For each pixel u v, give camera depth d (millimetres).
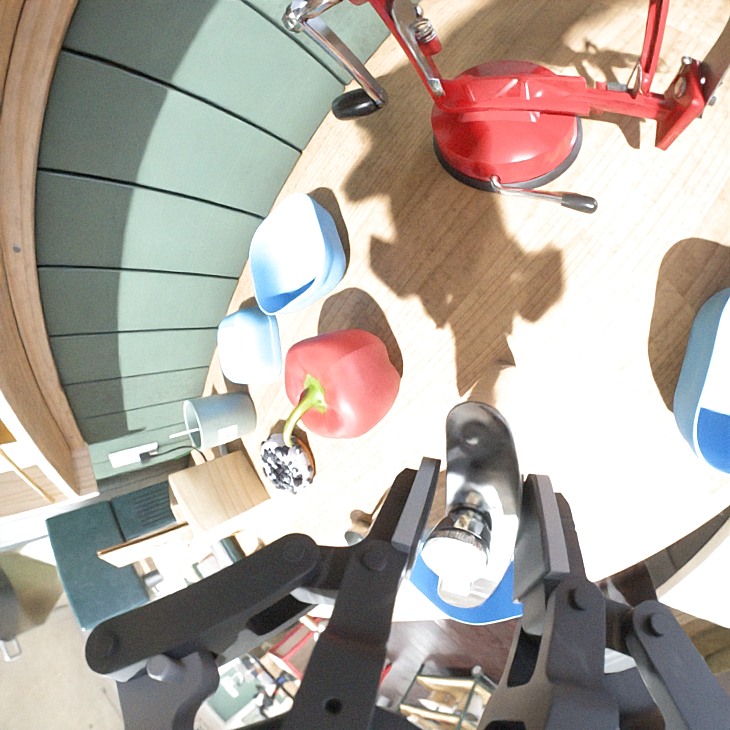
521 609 106
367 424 152
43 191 90
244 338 256
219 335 286
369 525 226
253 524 408
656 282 88
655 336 92
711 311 54
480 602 65
